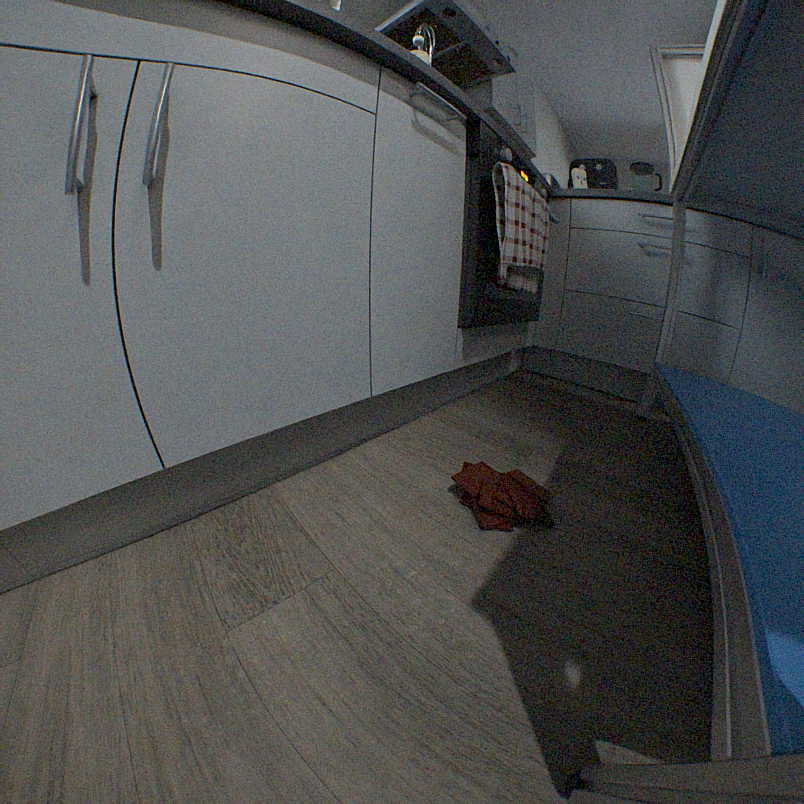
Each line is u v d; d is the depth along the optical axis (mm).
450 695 177
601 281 914
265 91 193
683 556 289
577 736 105
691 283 653
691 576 247
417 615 274
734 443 226
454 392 918
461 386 942
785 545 70
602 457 603
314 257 367
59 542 153
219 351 305
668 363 803
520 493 429
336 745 114
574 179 872
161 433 265
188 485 354
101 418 194
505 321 830
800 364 359
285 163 274
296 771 78
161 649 146
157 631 165
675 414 408
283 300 354
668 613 208
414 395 758
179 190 191
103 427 197
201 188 211
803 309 309
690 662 127
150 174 138
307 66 205
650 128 1585
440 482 529
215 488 396
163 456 271
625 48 669
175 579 247
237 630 214
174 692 107
